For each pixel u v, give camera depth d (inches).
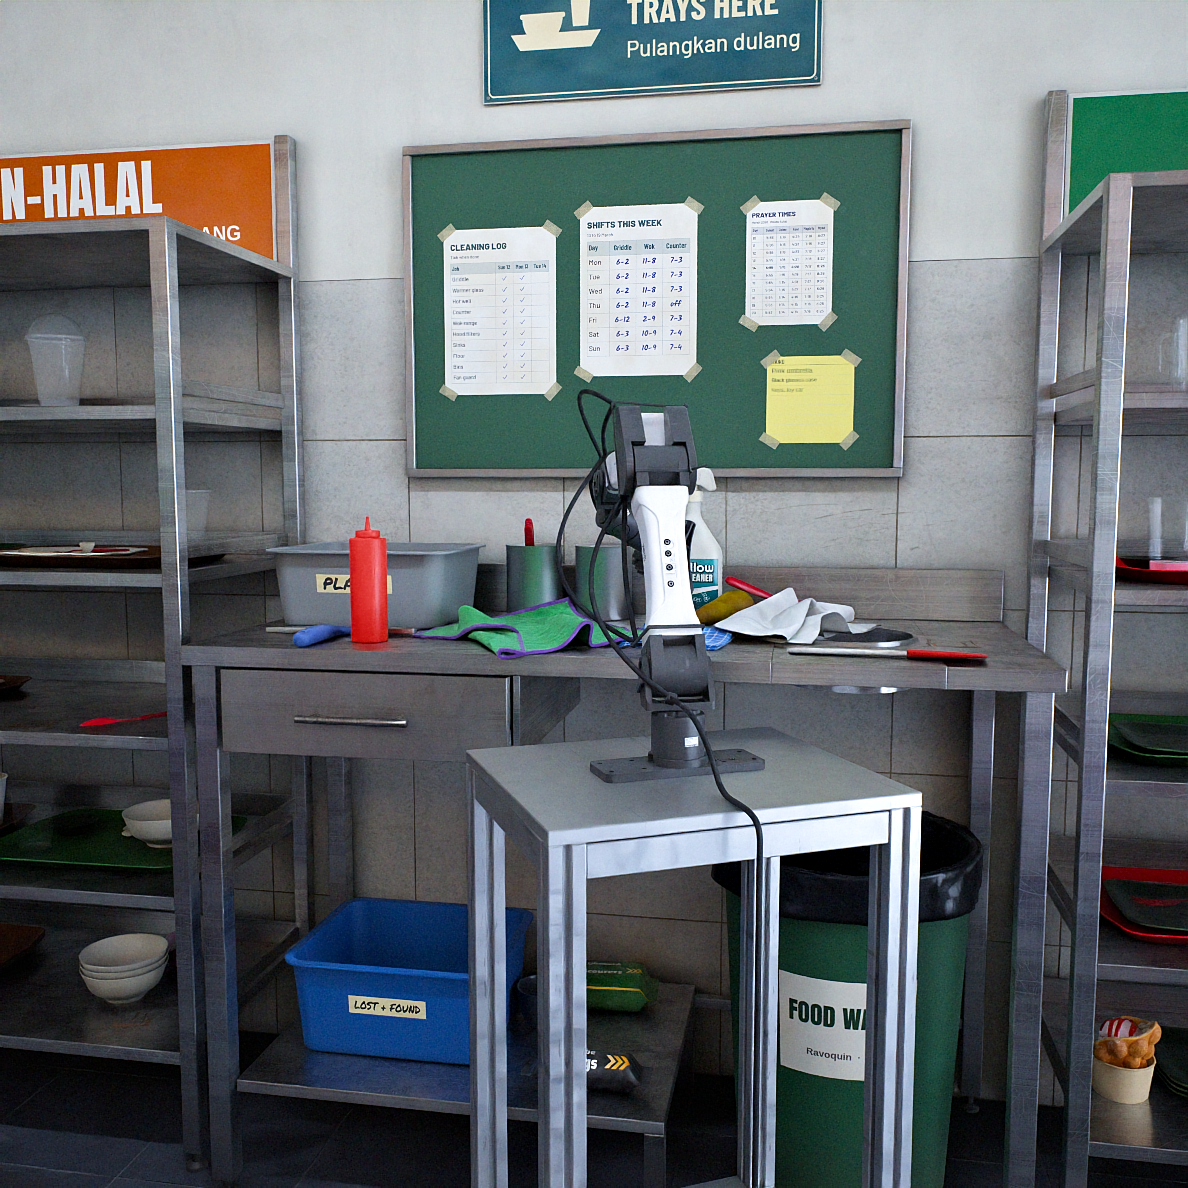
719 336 80.03
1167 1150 62.87
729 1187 63.37
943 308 77.74
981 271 77.07
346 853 87.66
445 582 74.54
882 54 76.84
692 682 52.49
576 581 79.96
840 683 60.68
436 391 84.09
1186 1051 71.72
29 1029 76.57
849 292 78.17
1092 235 69.72
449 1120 79.90
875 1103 51.22
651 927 85.79
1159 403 59.20
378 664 65.28
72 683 90.52
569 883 44.57
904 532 79.65
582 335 81.72
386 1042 73.17
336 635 70.50
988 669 59.24
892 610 79.66
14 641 93.15
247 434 87.73
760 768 53.06
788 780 51.25
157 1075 85.93
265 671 66.76
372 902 83.81
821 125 77.13
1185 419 69.76
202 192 85.40
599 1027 77.68
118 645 91.49
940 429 78.55
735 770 52.64
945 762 80.69
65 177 87.26
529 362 82.61
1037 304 76.36
